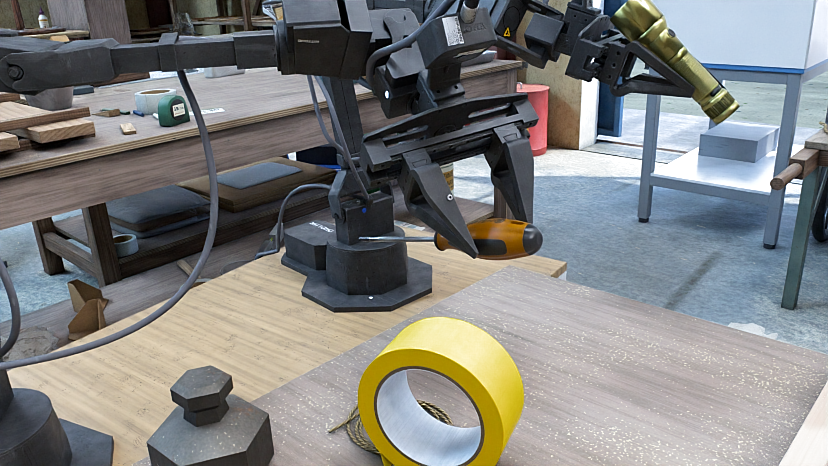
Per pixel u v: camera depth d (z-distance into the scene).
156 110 1.674
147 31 6.360
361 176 1.020
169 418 0.486
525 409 0.556
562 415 0.547
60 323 1.852
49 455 0.632
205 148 0.590
